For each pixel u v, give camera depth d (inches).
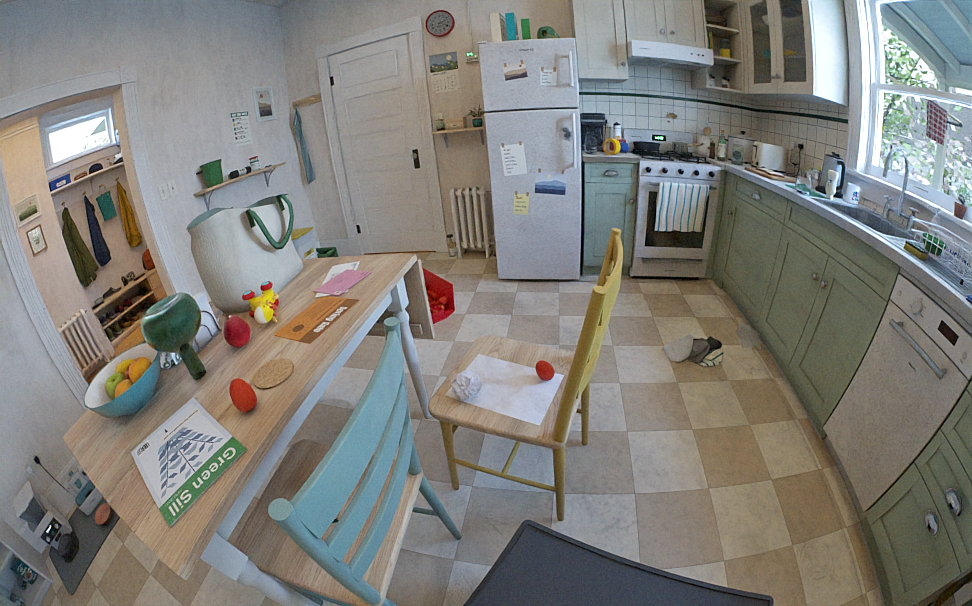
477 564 35.35
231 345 28.29
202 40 60.29
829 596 17.80
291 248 42.07
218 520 13.98
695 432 48.50
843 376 34.14
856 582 16.84
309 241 109.88
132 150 49.49
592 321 23.76
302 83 102.10
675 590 17.78
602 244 93.30
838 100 40.26
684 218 80.58
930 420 15.14
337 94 103.39
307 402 28.17
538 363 38.71
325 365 26.97
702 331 71.63
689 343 64.43
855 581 17.06
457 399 38.19
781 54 48.18
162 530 11.74
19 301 23.90
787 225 50.75
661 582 18.71
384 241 130.92
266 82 92.17
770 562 26.29
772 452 40.84
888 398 23.54
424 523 40.92
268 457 22.48
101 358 73.39
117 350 84.37
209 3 56.45
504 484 45.90
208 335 30.66
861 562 18.70
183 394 23.00
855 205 41.67
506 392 38.53
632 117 92.69
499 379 40.54
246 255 34.37
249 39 78.12
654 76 84.34
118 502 12.22
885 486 19.93
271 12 82.91
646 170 78.39
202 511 13.70
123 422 19.05
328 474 12.65
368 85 100.69
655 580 18.99
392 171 116.22
